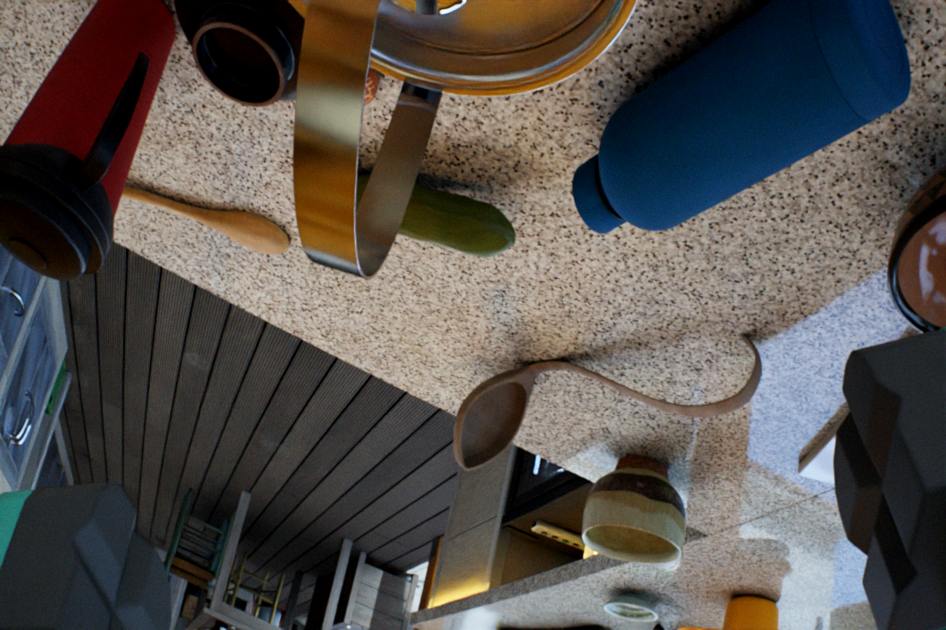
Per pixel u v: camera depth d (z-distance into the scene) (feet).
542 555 6.104
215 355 12.383
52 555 0.223
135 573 0.258
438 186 2.091
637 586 4.312
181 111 2.115
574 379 2.685
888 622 0.210
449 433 11.967
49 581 0.216
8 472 11.708
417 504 14.977
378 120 1.951
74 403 16.757
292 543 20.443
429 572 15.971
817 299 2.008
